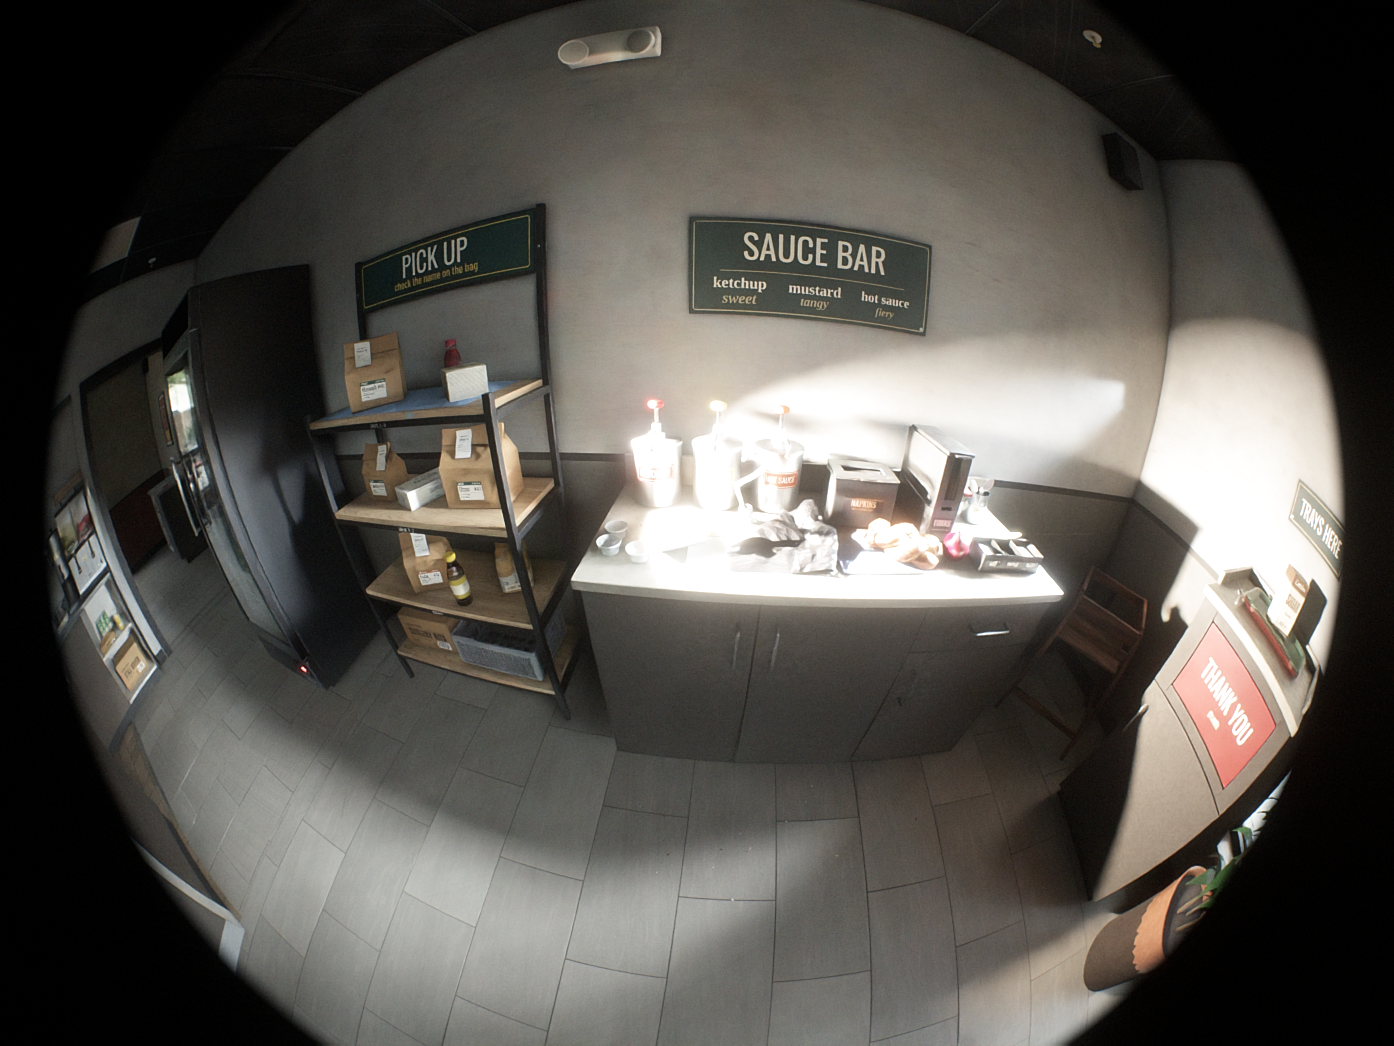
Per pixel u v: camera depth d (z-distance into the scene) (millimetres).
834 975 570
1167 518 920
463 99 748
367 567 1710
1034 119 560
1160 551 956
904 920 696
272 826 609
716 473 1145
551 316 1157
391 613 1888
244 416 873
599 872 937
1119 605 1202
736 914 816
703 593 876
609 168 918
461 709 1469
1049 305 918
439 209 972
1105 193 603
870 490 1058
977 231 866
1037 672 1542
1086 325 907
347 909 500
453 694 1534
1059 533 1308
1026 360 1030
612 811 1154
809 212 941
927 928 641
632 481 1379
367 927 478
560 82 749
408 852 829
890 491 1050
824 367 1159
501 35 599
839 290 1031
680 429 1301
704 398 1246
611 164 912
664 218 992
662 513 1059
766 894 875
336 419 963
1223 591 391
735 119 814
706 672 1030
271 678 1281
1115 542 1283
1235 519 483
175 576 1650
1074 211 708
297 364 1118
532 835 1026
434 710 1434
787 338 1132
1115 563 1273
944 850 896
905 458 1199
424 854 845
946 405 1157
